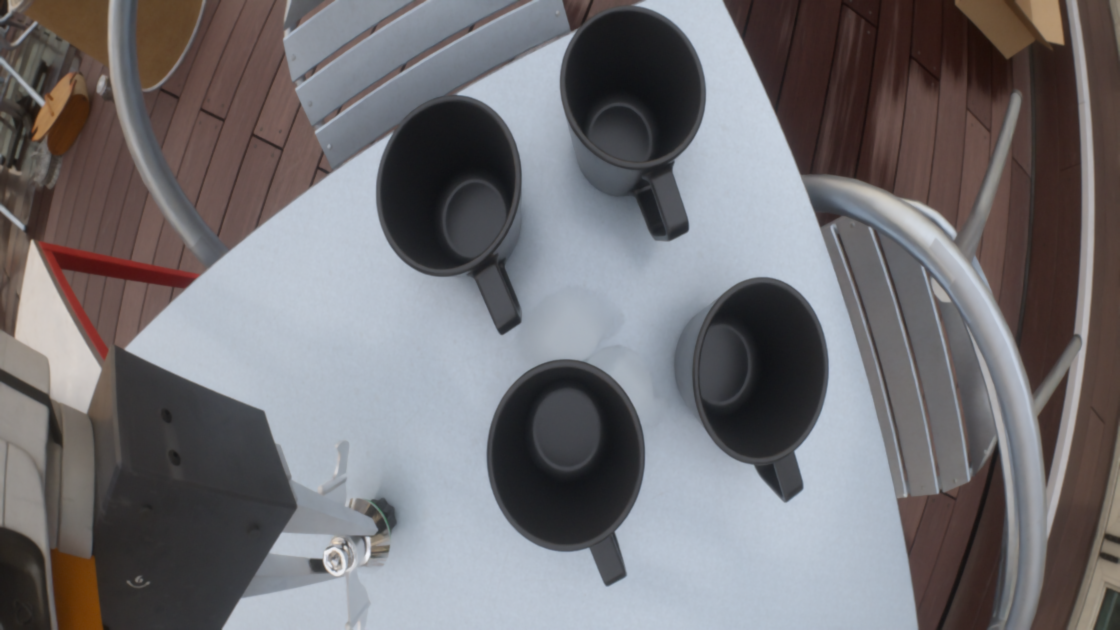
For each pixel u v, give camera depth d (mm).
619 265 341
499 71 347
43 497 72
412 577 331
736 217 342
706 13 350
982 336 239
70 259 452
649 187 317
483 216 335
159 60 1019
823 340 248
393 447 335
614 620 329
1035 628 750
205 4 1108
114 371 118
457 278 340
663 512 333
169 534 126
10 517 56
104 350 391
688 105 275
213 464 145
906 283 555
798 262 341
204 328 339
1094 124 817
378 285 340
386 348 338
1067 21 881
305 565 245
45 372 90
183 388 153
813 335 255
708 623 329
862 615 328
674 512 333
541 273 341
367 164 344
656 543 332
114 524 103
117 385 116
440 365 338
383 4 544
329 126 594
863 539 331
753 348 329
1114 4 819
